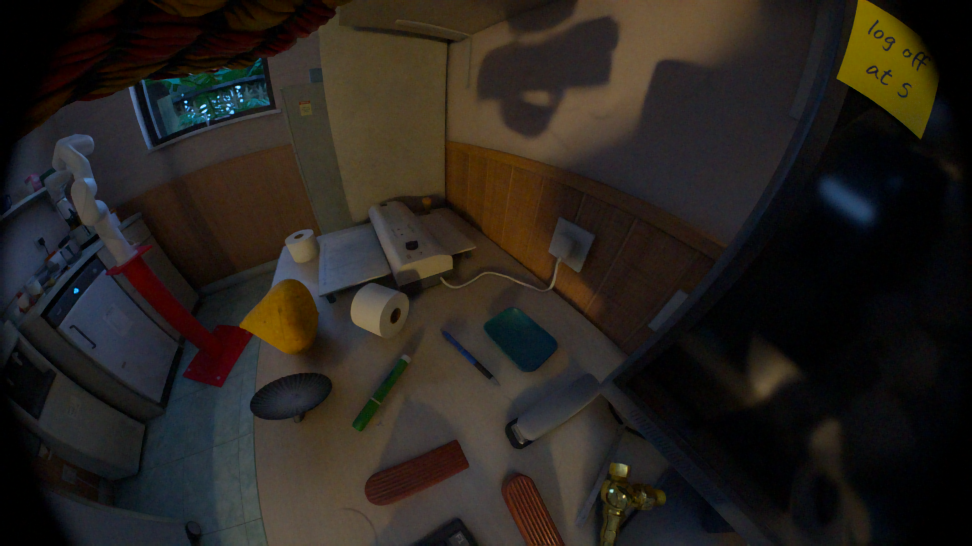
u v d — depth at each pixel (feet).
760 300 0.224
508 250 1.848
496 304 1.354
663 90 0.566
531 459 0.702
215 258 3.437
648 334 0.992
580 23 0.650
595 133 0.895
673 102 0.560
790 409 0.178
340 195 3.739
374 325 0.922
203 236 3.004
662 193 0.755
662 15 0.397
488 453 0.712
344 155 1.596
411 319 1.190
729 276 0.262
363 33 1.026
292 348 0.757
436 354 1.037
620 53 0.610
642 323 1.014
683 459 0.401
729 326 0.279
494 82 1.266
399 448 0.684
